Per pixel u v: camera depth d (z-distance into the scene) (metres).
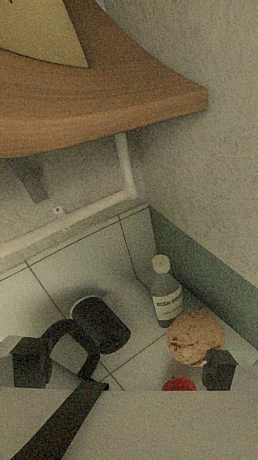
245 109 0.299
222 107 0.318
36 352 0.086
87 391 0.058
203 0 0.281
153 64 0.308
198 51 0.303
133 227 0.597
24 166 0.380
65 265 0.531
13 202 0.403
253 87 0.278
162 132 0.421
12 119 0.201
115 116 0.238
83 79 0.257
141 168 0.529
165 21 0.319
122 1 0.354
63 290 0.565
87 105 0.232
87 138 0.233
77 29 0.306
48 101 0.224
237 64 0.278
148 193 0.567
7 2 0.241
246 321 0.587
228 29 0.272
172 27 0.315
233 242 0.460
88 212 0.485
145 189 0.566
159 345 0.606
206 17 0.284
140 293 0.683
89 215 0.491
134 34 0.360
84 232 0.517
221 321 0.655
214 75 0.302
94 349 0.480
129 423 0.053
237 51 0.273
